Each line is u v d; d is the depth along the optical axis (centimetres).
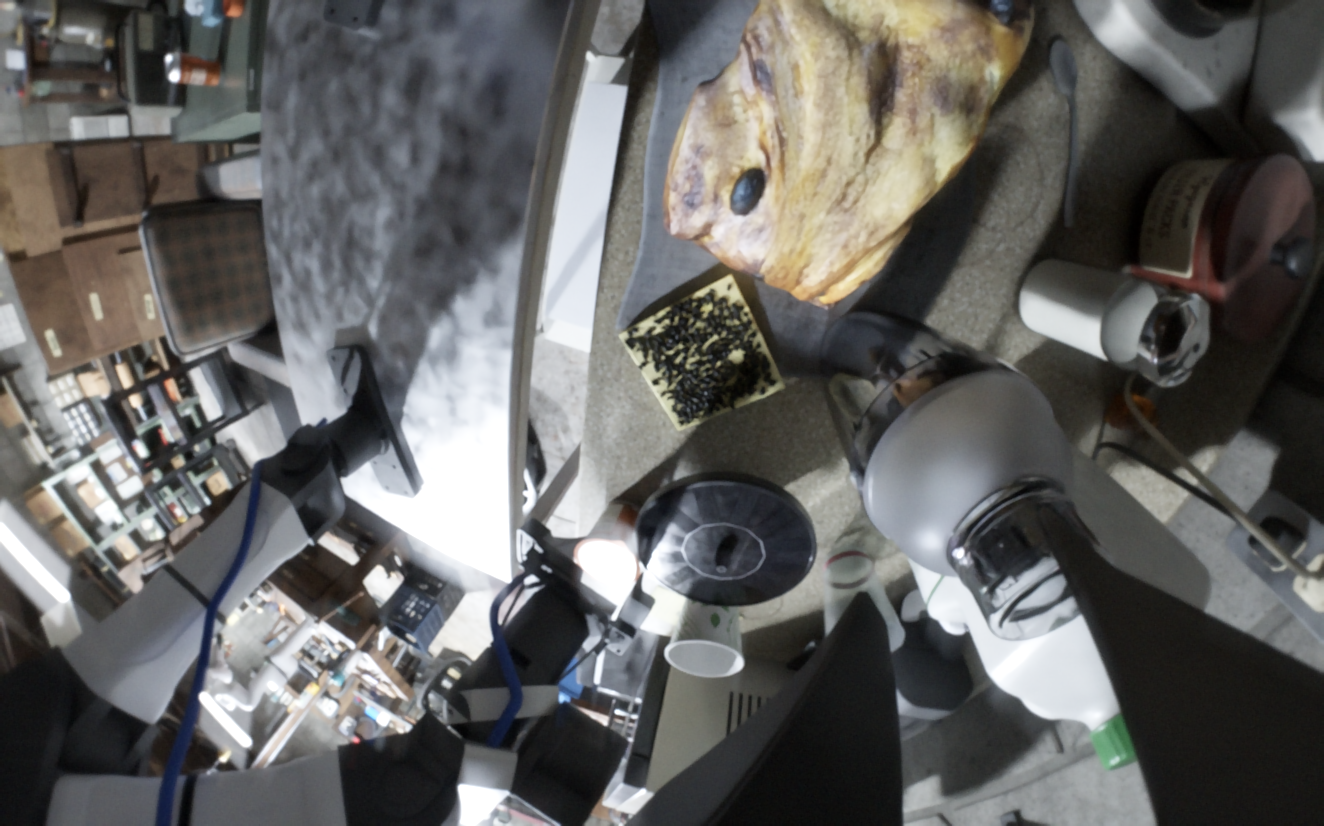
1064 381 22.9
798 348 27.4
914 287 23.2
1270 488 9.1
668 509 28.4
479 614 257.1
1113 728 8.4
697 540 29.5
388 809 10.1
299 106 20.3
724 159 11.9
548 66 17.8
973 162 18.1
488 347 28.4
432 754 13.2
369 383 32.4
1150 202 13.5
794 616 42.7
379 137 21.3
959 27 6.9
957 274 22.1
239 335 85.8
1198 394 15.9
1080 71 12.4
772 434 31.4
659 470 35.6
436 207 23.5
